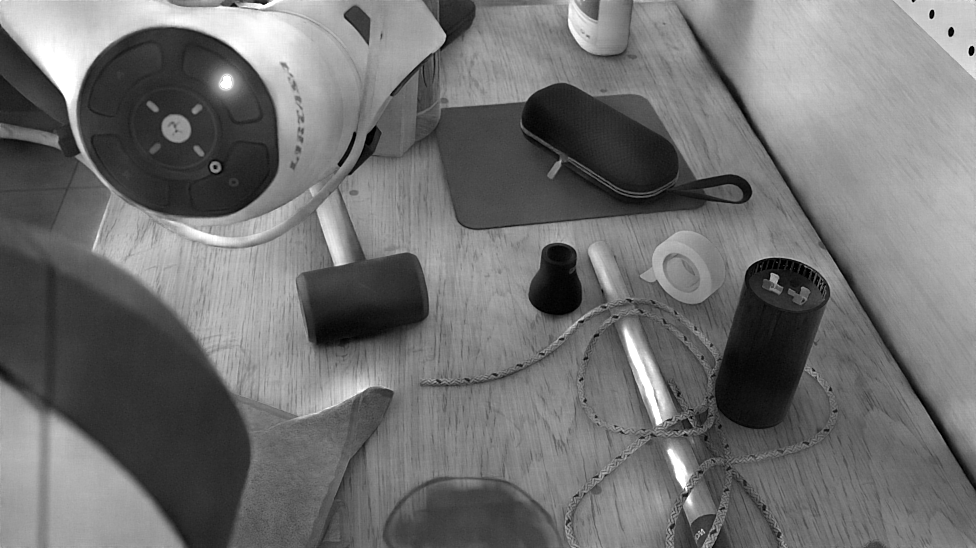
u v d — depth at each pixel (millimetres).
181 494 146
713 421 609
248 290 722
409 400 639
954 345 628
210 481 154
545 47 1046
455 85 975
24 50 352
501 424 625
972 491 591
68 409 132
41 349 133
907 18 661
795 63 847
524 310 712
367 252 761
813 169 823
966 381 617
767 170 865
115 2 322
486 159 867
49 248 147
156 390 145
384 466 596
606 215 804
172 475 145
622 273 748
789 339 567
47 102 369
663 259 714
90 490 132
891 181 695
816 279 581
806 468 602
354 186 832
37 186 2333
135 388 142
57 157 2434
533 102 862
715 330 699
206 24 318
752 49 945
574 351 679
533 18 1102
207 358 163
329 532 555
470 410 634
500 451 607
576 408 637
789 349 573
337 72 424
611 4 987
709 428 603
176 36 312
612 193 814
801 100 839
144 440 141
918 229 663
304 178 368
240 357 667
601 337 691
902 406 645
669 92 974
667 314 712
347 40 452
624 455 591
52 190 2322
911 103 663
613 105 948
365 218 796
